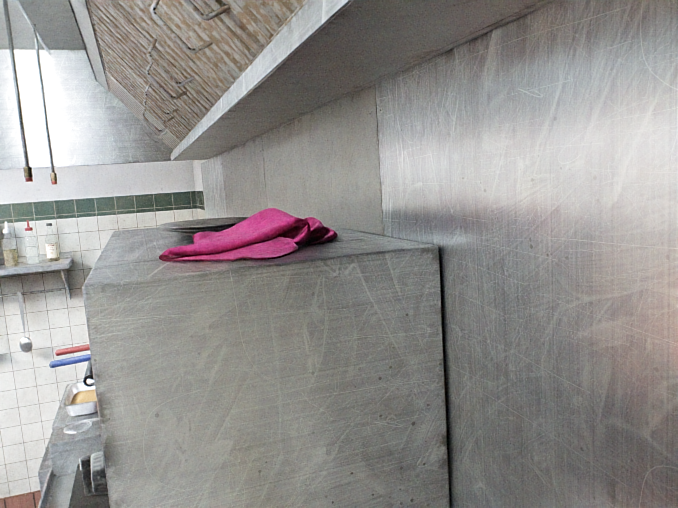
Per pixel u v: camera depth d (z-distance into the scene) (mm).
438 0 451
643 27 397
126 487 602
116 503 601
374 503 702
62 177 3274
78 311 3375
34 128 2444
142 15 1082
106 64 1939
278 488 659
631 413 443
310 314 650
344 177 994
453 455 725
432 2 455
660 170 396
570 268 490
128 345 588
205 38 918
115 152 2559
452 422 718
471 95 603
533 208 528
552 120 492
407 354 696
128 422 596
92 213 3346
